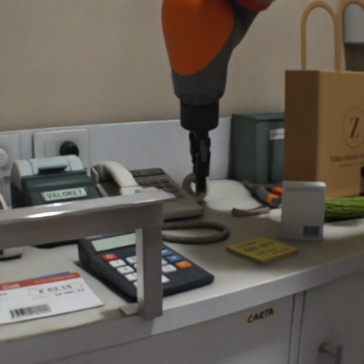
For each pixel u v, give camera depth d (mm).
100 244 674
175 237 770
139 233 509
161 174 1018
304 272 653
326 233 808
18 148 979
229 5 859
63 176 843
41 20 986
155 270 517
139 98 1128
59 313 532
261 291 618
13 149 973
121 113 1111
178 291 587
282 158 1202
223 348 621
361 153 1045
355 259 707
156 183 976
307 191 759
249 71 1269
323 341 722
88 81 1061
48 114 1027
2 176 940
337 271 689
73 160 883
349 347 761
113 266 620
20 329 491
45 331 490
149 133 1132
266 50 1287
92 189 828
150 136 1134
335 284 713
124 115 1116
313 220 764
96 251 660
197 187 1001
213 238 770
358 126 1027
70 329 497
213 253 725
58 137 1018
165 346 575
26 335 479
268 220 889
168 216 879
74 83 1046
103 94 1083
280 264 677
